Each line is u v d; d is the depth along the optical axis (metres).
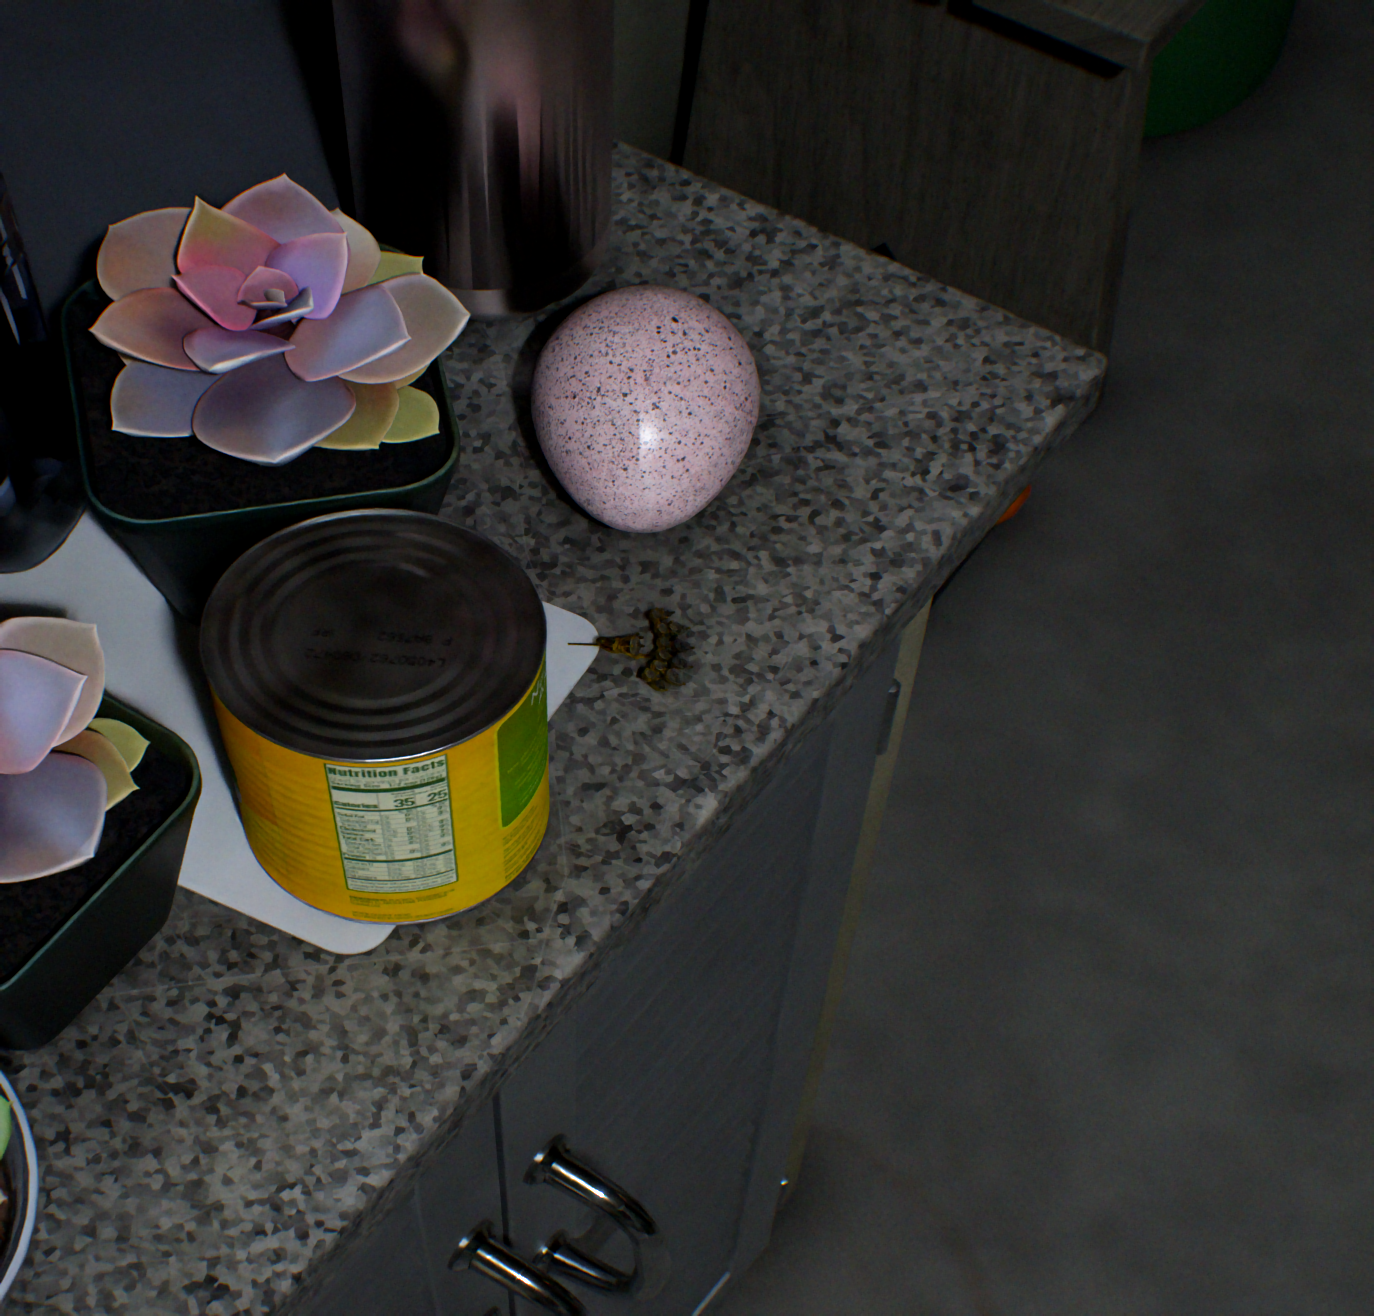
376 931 0.752
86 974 0.715
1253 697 1.757
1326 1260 1.567
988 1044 1.643
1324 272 1.930
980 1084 1.630
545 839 0.766
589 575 0.809
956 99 1.668
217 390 0.725
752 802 0.799
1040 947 1.674
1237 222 1.955
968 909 1.688
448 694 0.673
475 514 0.821
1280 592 1.797
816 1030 1.204
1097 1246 1.577
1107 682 1.766
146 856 0.678
